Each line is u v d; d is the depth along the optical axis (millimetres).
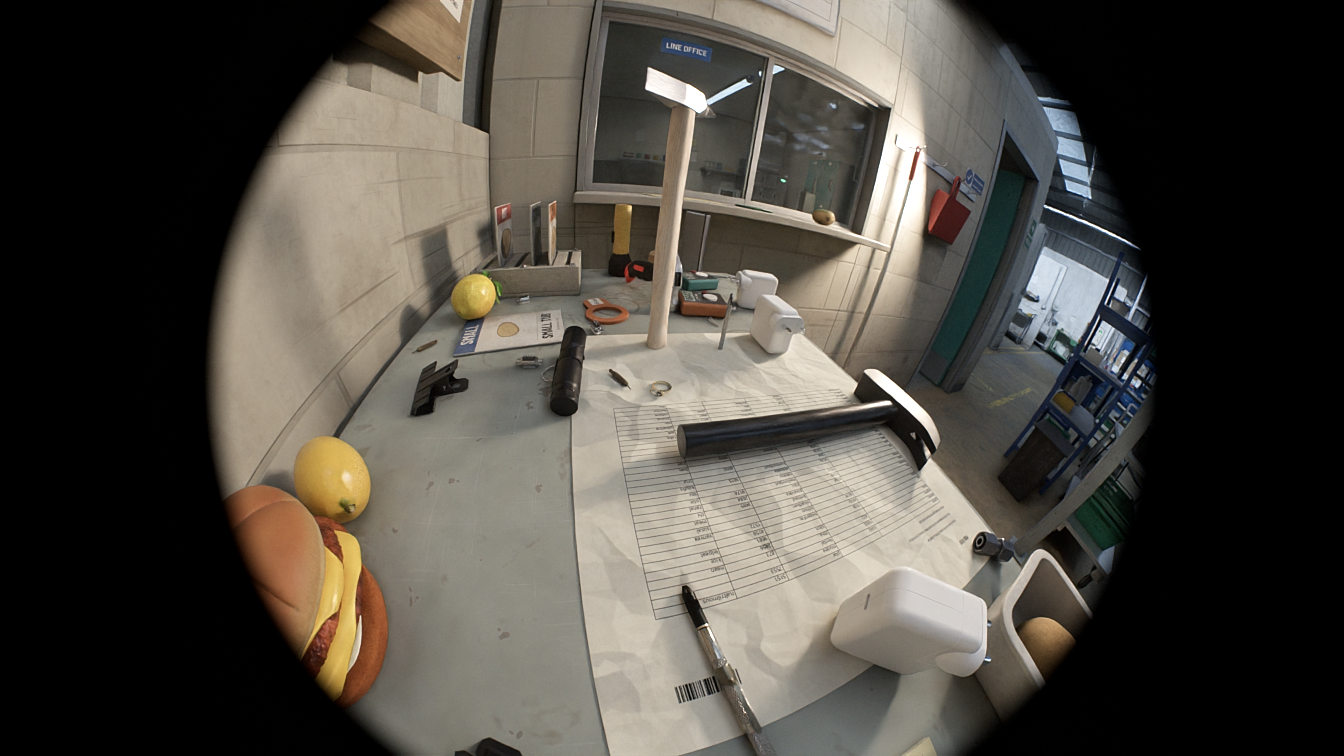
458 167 452
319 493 103
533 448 232
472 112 541
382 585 111
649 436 262
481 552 153
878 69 642
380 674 70
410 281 352
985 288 1706
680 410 295
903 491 233
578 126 635
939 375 2223
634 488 216
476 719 74
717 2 474
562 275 483
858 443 284
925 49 576
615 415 278
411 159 287
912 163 856
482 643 109
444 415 240
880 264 1167
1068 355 4948
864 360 1517
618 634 131
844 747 77
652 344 380
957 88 681
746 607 151
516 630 121
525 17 399
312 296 161
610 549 174
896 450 279
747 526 200
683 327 451
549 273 474
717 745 85
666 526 194
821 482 238
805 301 1180
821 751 77
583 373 324
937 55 588
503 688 93
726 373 360
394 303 314
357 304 234
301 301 147
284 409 128
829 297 1200
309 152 110
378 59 164
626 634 132
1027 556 862
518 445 231
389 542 135
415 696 70
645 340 402
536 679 102
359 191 200
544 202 733
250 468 84
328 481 110
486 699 85
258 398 100
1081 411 1203
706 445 231
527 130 601
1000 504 1174
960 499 224
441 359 309
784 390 347
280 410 124
